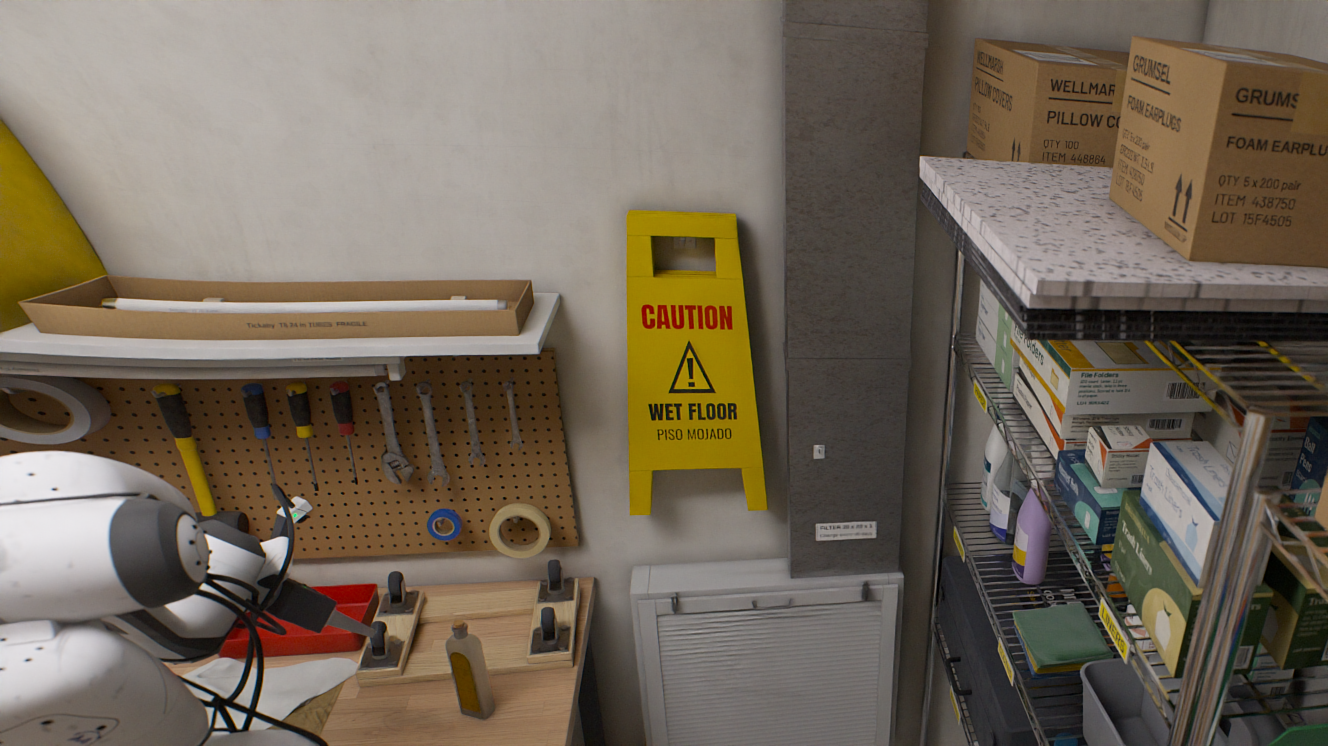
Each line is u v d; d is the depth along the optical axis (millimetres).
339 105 1570
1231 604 912
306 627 1384
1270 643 1153
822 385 1954
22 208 1493
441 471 1860
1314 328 1050
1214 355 986
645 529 2112
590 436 1977
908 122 1746
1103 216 1204
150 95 1512
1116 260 1026
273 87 1535
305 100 1554
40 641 852
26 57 1480
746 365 1900
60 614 859
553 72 1635
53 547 842
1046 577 2238
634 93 1687
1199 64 1014
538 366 1860
